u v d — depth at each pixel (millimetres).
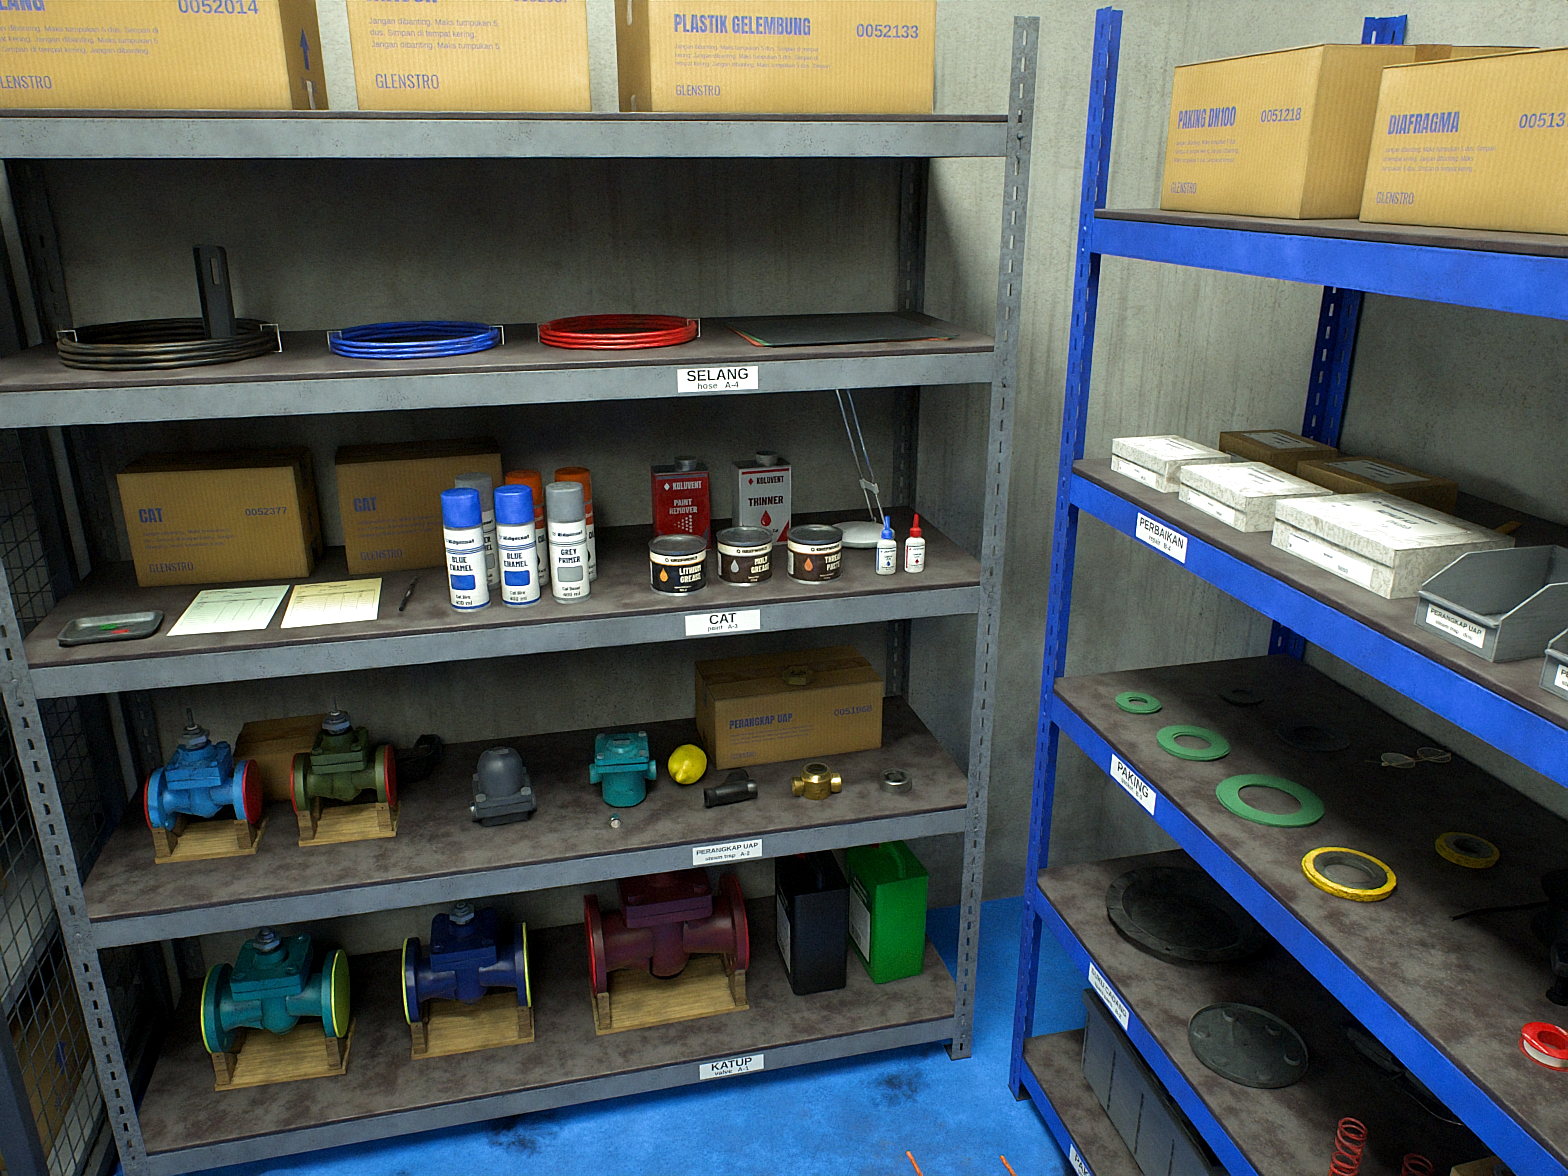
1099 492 1822
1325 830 1598
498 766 2137
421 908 2617
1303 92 1403
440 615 1935
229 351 1788
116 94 1612
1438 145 1242
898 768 2377
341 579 2105
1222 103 1566
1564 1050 1178
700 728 2498
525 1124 2294
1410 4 1783
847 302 2384
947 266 2408
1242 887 1534
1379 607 1291
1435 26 1740
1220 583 1527
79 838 2250
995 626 2127
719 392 1867
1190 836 1647
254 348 1830
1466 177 1210
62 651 1797
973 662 2739
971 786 2233
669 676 2570
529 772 2367
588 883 2696
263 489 2049
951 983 2504
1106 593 2761
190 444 2184
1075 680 2064
